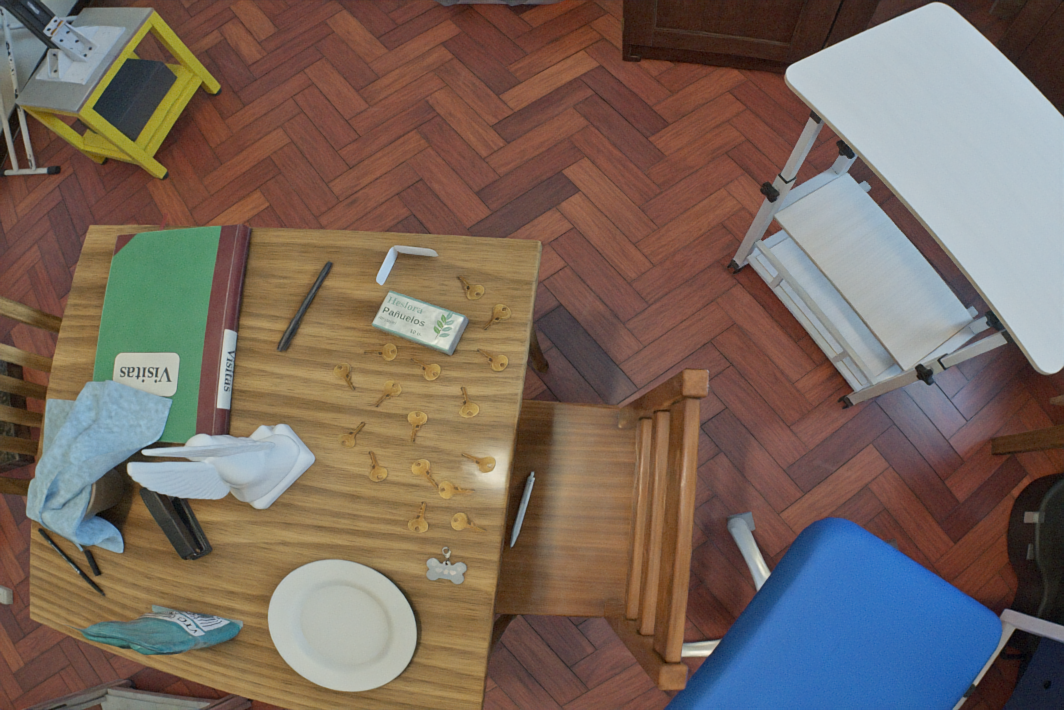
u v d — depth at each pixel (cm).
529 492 109.5
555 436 112.3
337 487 84.2
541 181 174.2
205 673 78.5
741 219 167.8
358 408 86.7
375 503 83.4
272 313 91.0
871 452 150.7
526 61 184.6
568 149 176.1
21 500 162.2
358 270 91.6
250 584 81.6
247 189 180.8
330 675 76.4
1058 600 122.1
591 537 107.6
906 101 89.5
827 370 156.5
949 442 149.5
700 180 171.3
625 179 172.7
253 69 192.6
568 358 161.9
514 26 188.5
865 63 91.6
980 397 151.5
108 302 90.7
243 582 81.7
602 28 186.1
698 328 161.5
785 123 174.1
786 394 155.9
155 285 90.6
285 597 79.4
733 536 139.4
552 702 141.2
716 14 153.4
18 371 170.4
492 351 87.3
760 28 155.7
